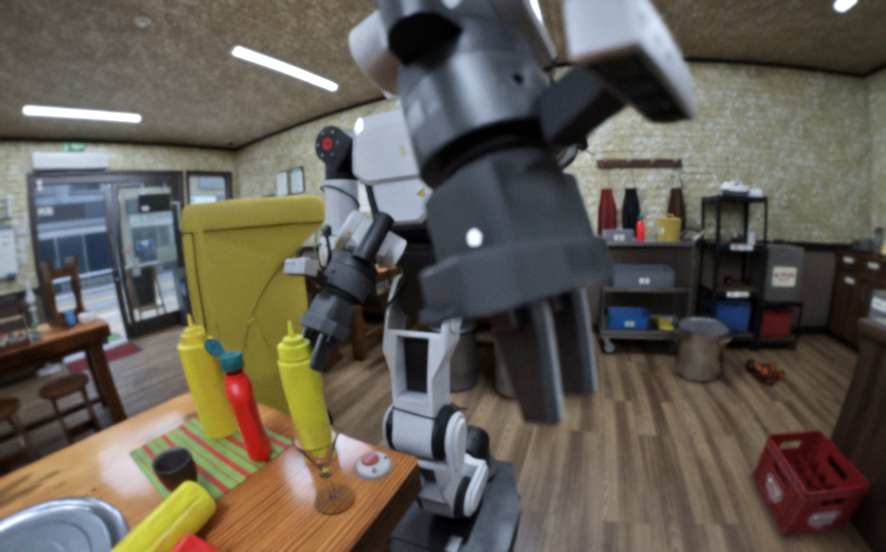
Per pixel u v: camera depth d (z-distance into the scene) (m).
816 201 1.915
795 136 1.896
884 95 1.259
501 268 0.121
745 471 0.998
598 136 2.638
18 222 1.740
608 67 0.087
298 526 0.367
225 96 2.564
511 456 1.436
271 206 1.375
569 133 0.136
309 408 0.490
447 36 0.140
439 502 0.818
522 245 0.126
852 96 1.528
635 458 1.285
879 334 0.603
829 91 1.637
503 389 2.004
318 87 2.842
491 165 0.132
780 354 1.905
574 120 0.127
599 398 1.852
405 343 0.771
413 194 0.654
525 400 0.150
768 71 1.874
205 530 0.323
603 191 2.681
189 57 1.722
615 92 0.110
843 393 1.208
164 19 1.221
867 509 0.486
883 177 1.459
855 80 1.473
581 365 0.165
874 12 0.798
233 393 0.470
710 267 2.451
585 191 2.778
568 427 1.612
